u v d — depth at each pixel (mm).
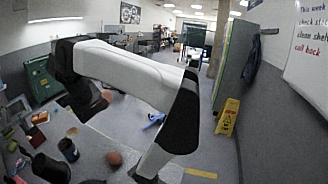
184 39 12500
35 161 179
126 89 169
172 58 6360
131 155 477
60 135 465
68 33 2470
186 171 1175
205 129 1858
